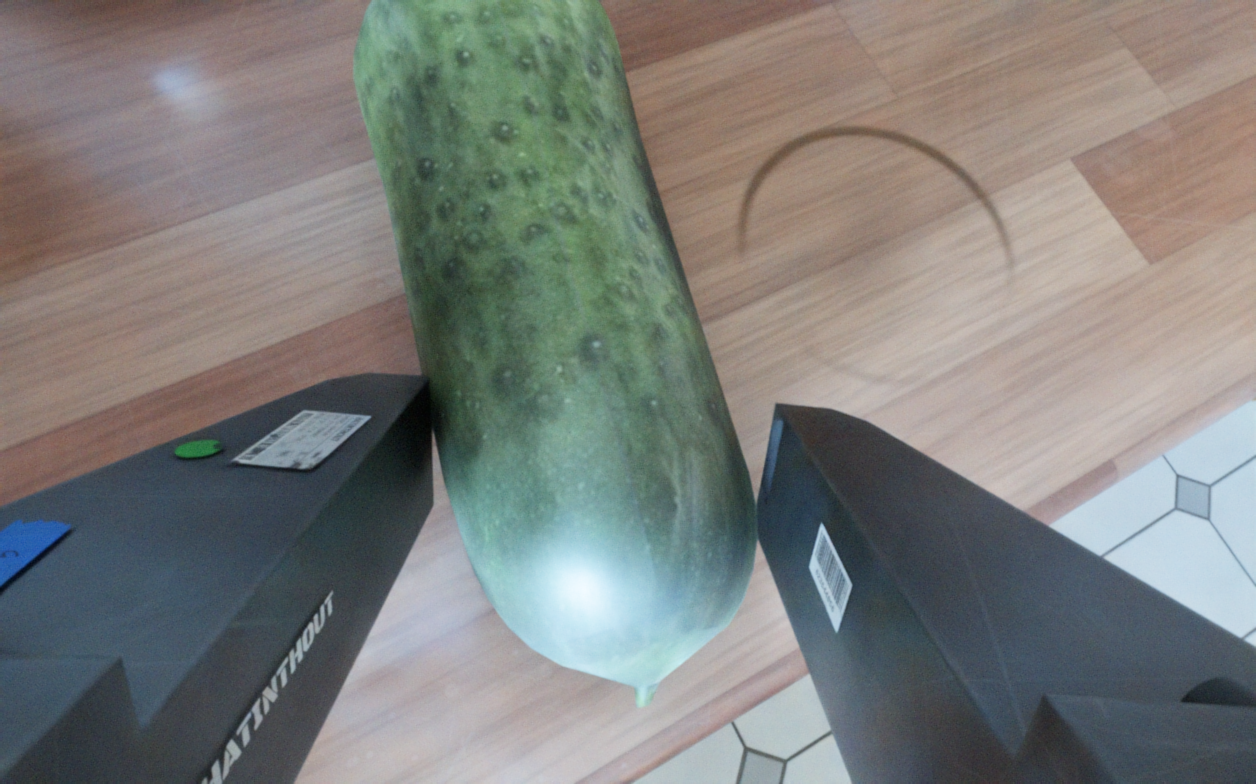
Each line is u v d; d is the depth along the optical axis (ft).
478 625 0.426
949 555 0.233
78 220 0.475
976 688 0.171
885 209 0.554
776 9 0.605
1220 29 0.662
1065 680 0.178
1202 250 0.579
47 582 0.174
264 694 0.185
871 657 0.225
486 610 0.429
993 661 0.182
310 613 0.215
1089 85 0.620
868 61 0.599
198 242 0.480
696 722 0.424
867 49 0.603
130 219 0.479
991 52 0.619
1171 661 0.191
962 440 0.501
